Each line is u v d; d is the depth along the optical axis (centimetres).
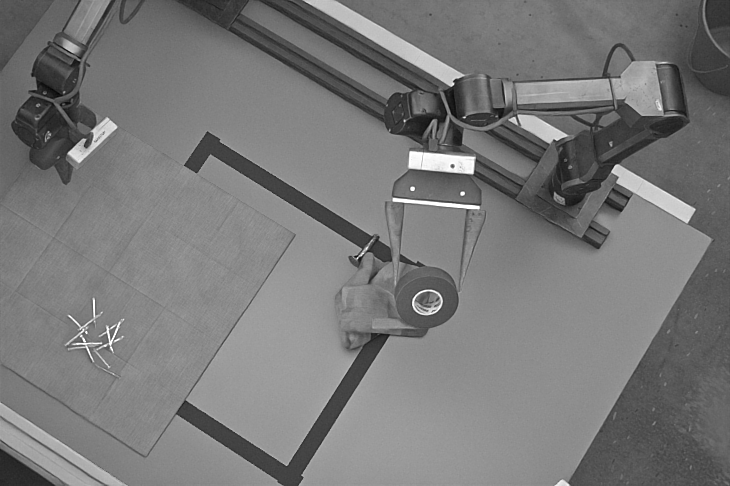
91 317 232.2
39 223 236.4
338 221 236.4
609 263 234.0
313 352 230.7
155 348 230.7
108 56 244.6
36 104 204.3
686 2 344.2
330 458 226.2
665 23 342.8
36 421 228.3
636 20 343.1
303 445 226.7
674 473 314.8
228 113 241.6
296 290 233.4
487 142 239.7
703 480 314.3
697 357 321.5
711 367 320.9
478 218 194.4
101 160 239.2
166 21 246.1
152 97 242.5
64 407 228.8
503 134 236.8
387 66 240.2
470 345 230.7
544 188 233.2
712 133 335.4
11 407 228.9
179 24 246.0
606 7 344.1
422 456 226.1
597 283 233.1
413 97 188.0
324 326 231.8
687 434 317.0
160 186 237.9
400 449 226.4
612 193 233.9
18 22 344.8
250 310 232.6
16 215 236.8
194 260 234.5
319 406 228.4
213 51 244.6
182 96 242.5
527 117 241.1
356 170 238.7
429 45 342.0
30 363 230.3
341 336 231.3
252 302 233.0
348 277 233.9
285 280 233.9
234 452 226.6
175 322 231.8
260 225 235.9
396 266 195.8
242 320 232.2
